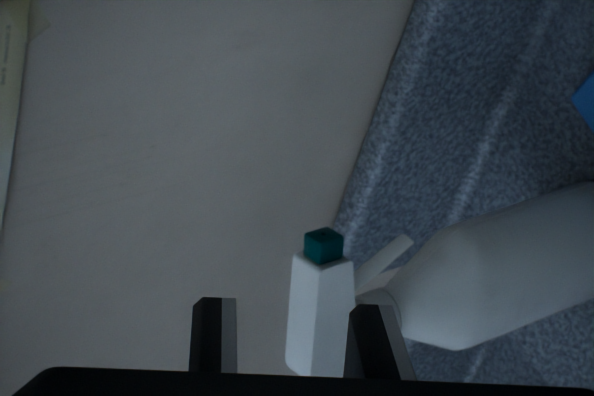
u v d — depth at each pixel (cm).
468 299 78.1
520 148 91.1
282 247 92.2
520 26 86.1
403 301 77.1
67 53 67.6
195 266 87.6
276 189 86.9
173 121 76.1
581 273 83.5
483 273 78.3
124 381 21.4
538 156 89.9
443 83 85.4
